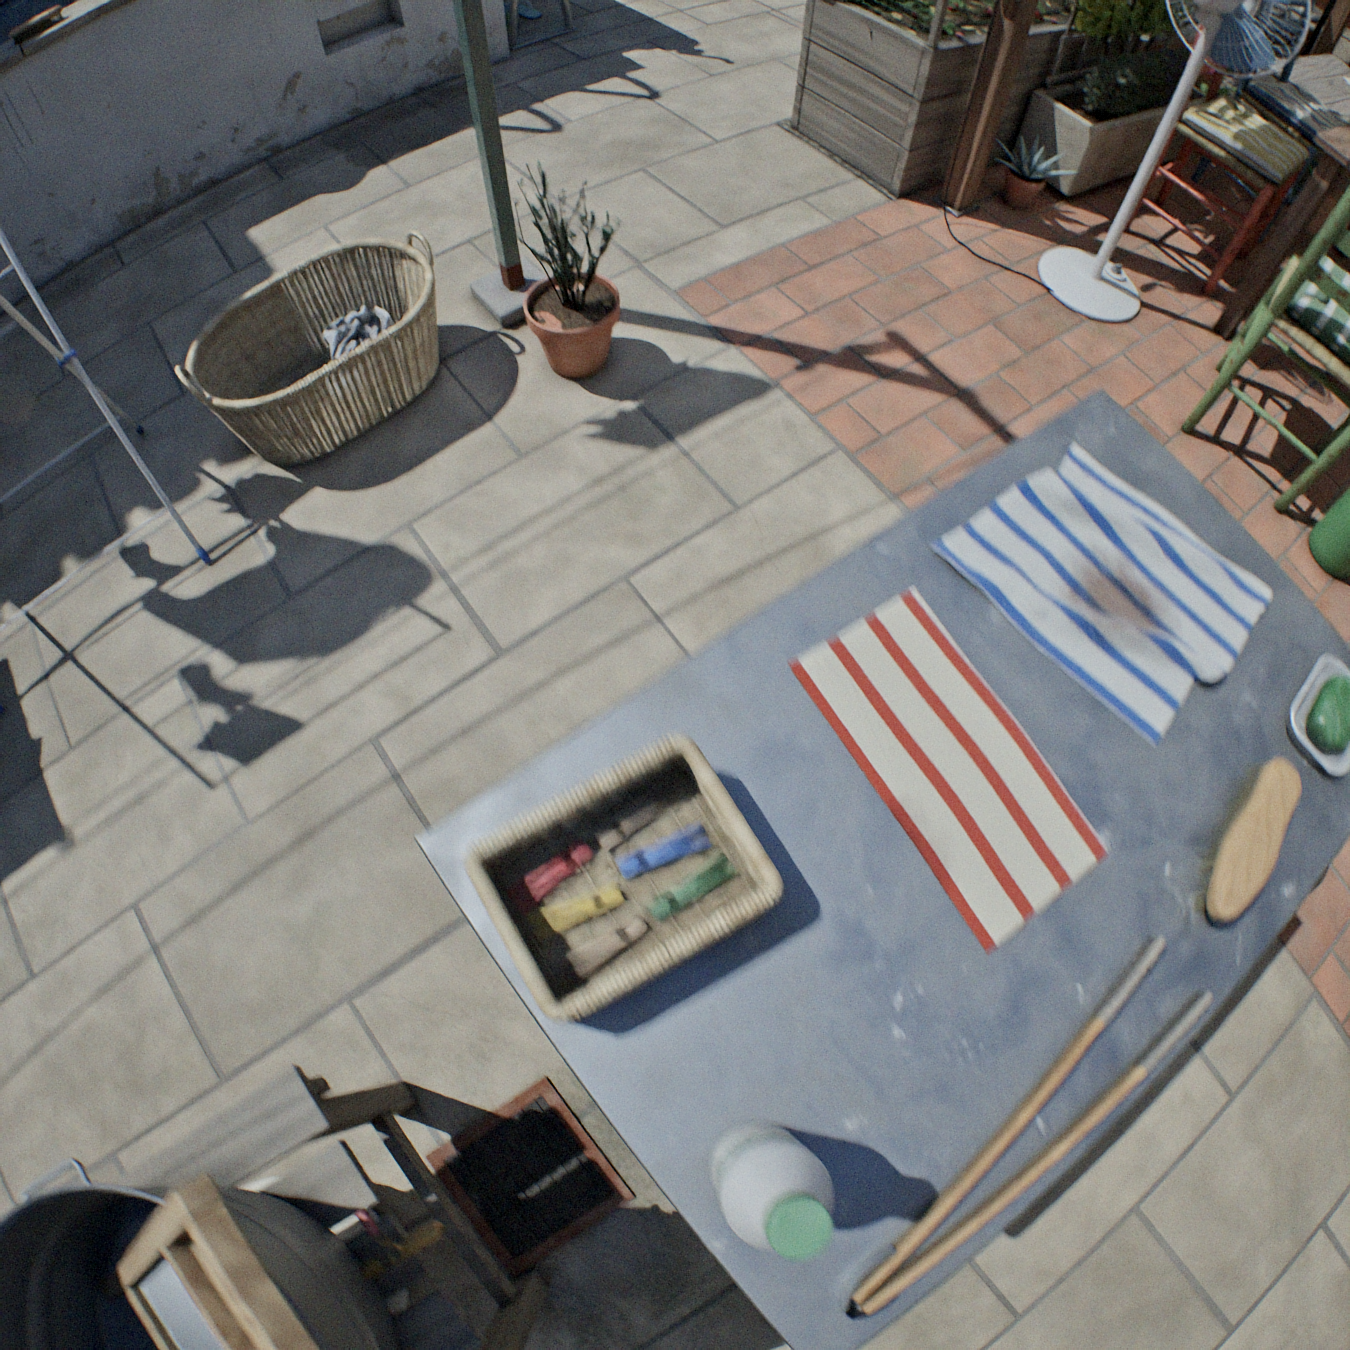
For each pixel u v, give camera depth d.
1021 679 0.725
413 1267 0.833
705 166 2.253
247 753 1.549
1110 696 0.719
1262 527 1.790
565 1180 1.270
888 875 0.660
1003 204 2.232
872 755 0.696
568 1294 1.200
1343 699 0.679
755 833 0.672
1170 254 2.194
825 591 0.756
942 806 0.679
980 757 0.696
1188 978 0.623
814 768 0.693
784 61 2.558
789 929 0.644
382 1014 1.373
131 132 1.946
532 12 2.714
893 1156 0.577
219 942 1.411
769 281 2.045
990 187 2.271
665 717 0.709
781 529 1.746
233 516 1.761
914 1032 0.613
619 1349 1.163
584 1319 1.183
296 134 2.340
